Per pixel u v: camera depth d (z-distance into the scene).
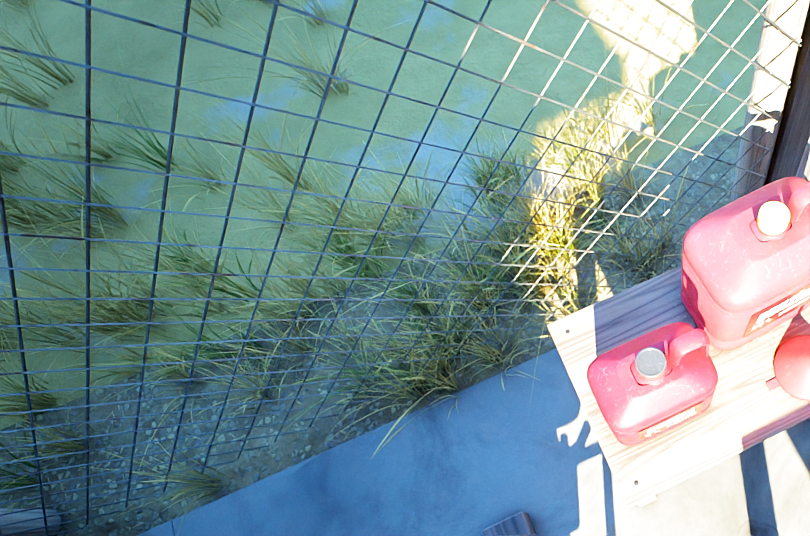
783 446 1.339
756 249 0.820
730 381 1.024
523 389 1.393
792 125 1.125
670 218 1.549
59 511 1.316
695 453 0.982
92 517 1.257
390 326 1.456
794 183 0.875
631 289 1.086
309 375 1.416
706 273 0.843
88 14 0.475
